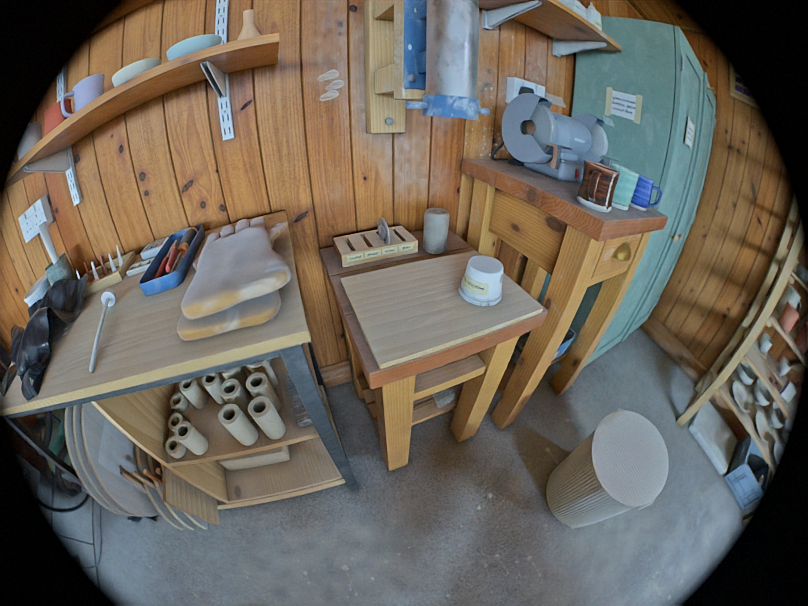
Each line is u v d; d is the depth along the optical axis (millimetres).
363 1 392
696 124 453
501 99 680
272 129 533
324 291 868
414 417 858
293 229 710
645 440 541
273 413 497
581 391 1072
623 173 443
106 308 326
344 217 750
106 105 203
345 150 637
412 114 636
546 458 854
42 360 209
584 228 453
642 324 1359
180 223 558
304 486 720
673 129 427
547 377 1149
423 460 888
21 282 287
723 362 765
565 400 1045
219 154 512
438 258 690
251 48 278
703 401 695
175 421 514
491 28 503
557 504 661
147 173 443
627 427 588
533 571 534
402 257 716
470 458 886
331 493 784
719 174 622
